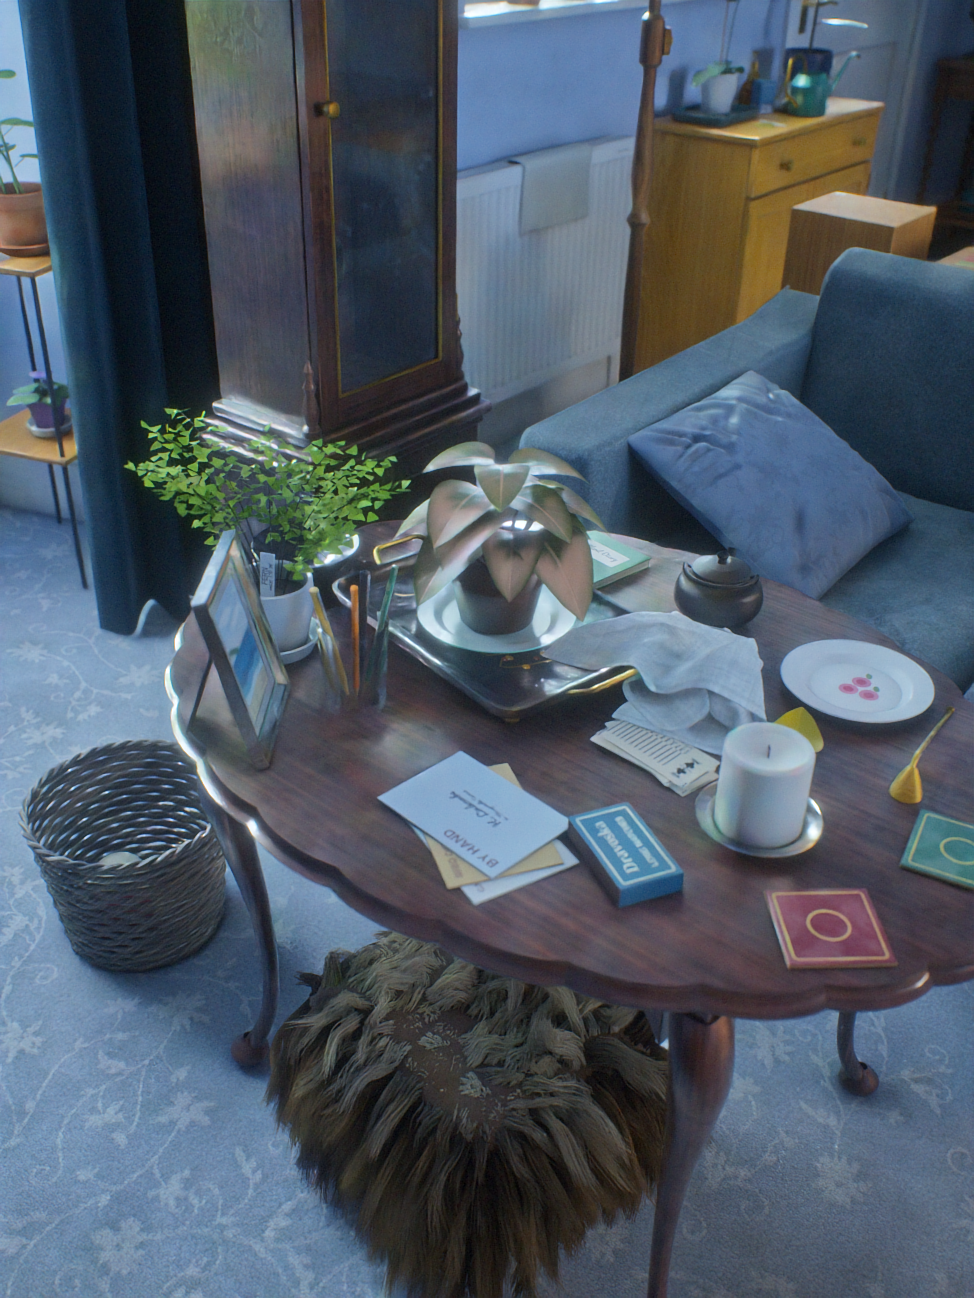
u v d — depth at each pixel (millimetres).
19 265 2566
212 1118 1726
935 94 5067
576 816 1250
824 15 4296
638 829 1235
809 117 3762
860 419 2446
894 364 2376
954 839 1258
